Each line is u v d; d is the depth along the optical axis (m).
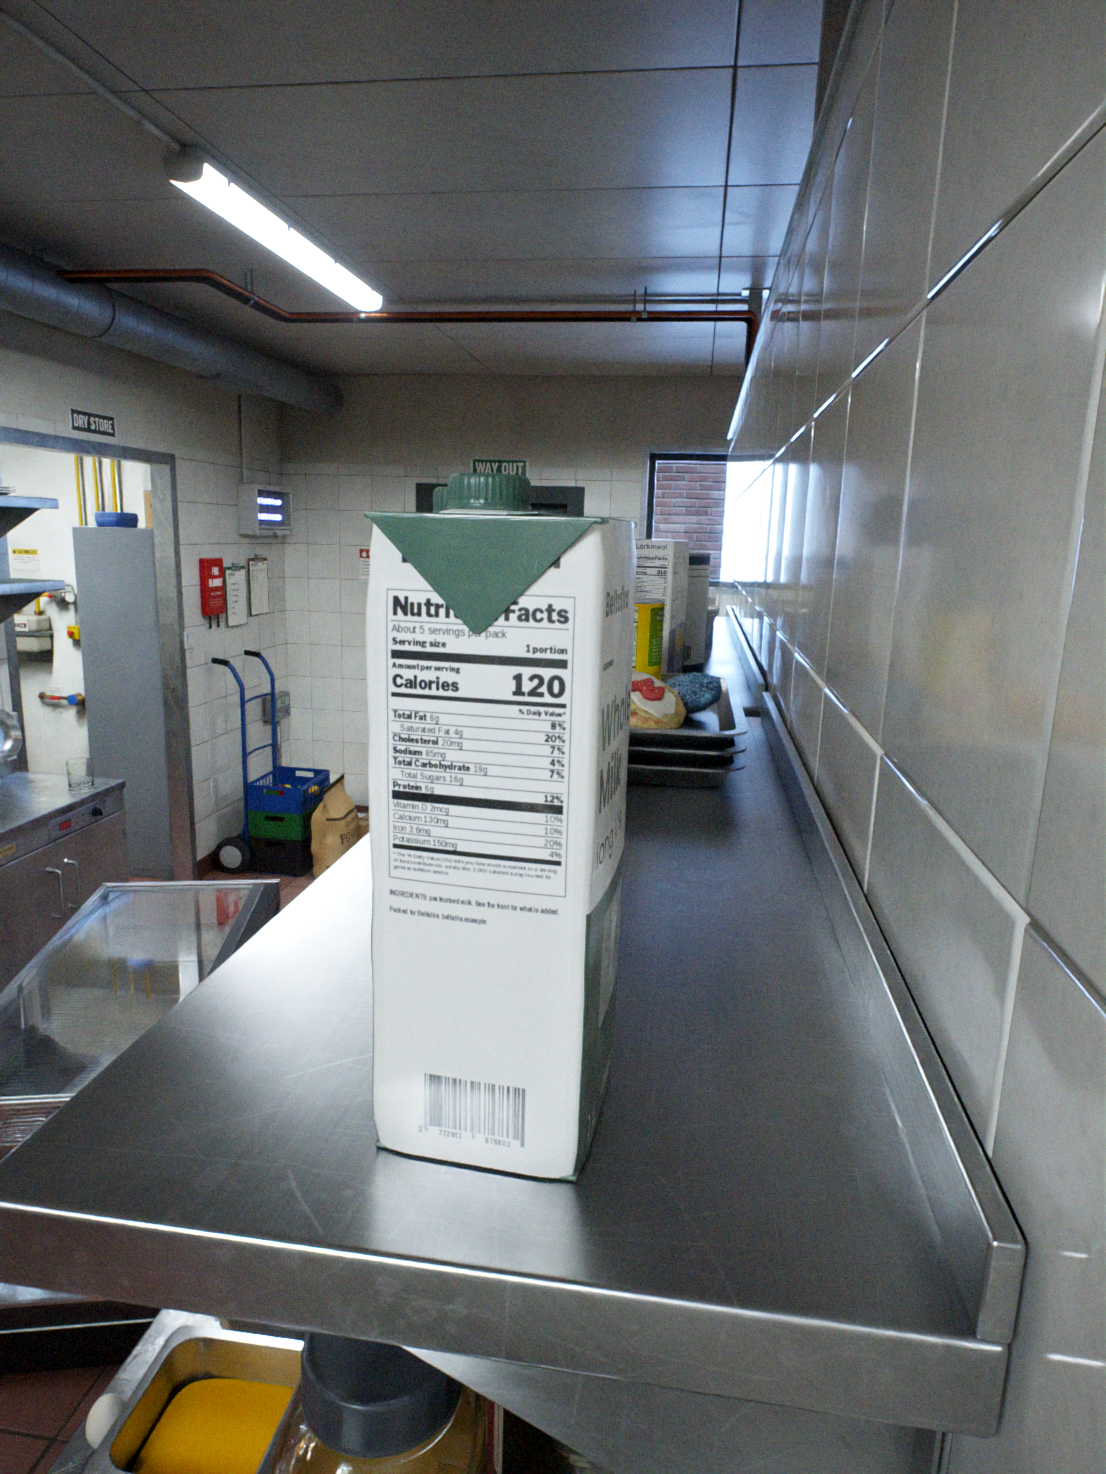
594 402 5.140
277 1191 0.278
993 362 0.304
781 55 1.686
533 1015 0.275
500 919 0.271
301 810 4.825
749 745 0.900
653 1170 0.292
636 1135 0.309
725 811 0.680
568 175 2.279
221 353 3.984
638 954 0.443
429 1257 0.254
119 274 2.944
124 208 2.614
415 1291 0.254
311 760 5.825
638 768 0.739
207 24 1.639
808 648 0.742
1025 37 0.291
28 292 2.855
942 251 0.381
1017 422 0.277
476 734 0.261
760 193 2.359
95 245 2.971
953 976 0.308
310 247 2.769
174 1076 0.334
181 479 4.437
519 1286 0.249
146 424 4.133
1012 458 0.280
